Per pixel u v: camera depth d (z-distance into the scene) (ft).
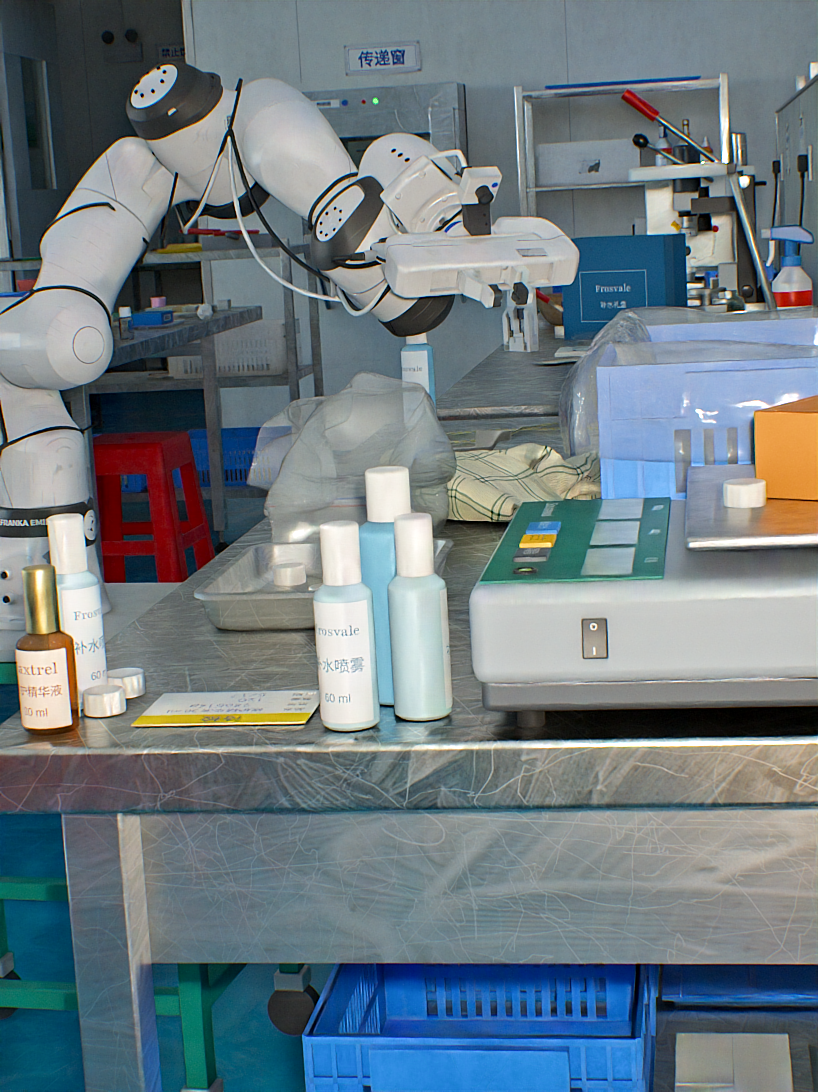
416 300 7.134
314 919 4.007
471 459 6.254
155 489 18.275
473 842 3.930
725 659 3.573
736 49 27.416
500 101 27.997
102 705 3.956
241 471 22.652
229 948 4.045
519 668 3.630
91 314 7.636
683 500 4.467
